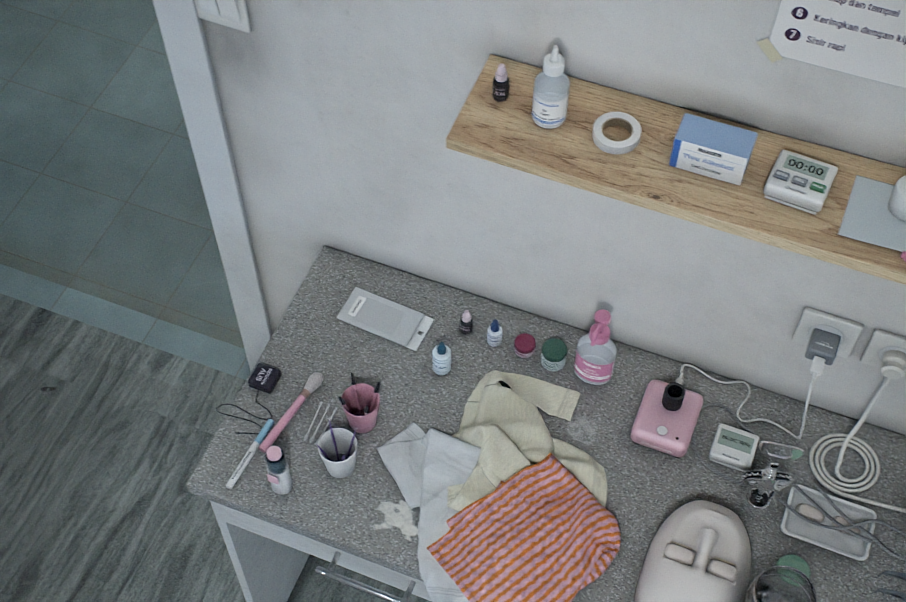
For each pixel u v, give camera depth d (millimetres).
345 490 1953
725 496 1946
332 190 2078
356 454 1987
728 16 1487
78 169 3328
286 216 2195
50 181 3306
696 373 2067
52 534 2758
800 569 1873
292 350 2095
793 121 1577
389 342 2103
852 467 1973
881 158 1572
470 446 1962
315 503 1941
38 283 3126
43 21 3629
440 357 2026
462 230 2026
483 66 1709
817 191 1514
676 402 1950
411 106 1832
